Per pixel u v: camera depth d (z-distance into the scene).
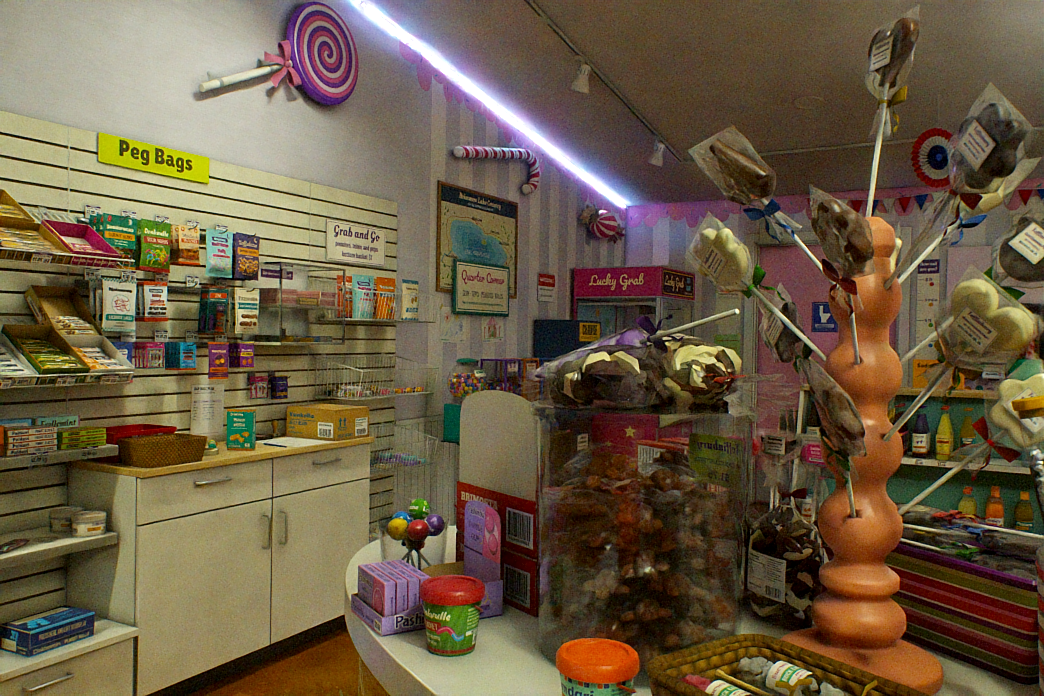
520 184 5.950
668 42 4.584
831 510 0.760
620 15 4.354
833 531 0.755
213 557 3.193
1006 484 3.853
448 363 5.234
